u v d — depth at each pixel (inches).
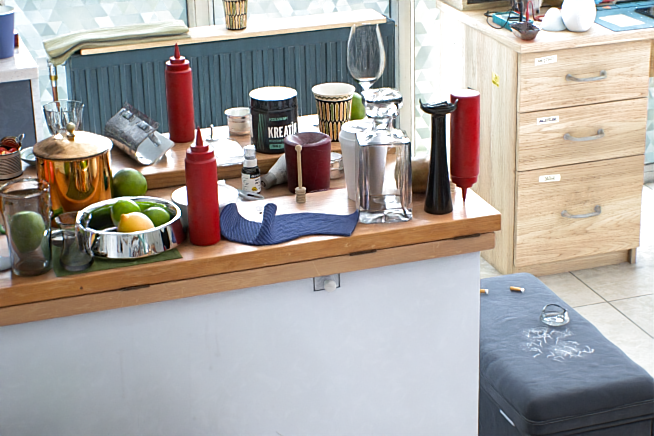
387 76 181.13
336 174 117.70
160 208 102.73
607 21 172.24
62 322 99.37
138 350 101.89
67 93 172.59
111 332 100.78
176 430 104.95
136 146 117.08
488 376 119.36
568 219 174.64
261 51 174.84
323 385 107.62
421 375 110.06
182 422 104.89
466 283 108.62
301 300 104.67
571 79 167.49
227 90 175.11
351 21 176.46
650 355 157.73
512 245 174.48
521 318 125.80
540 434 113.44
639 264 180.50
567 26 168.39
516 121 168.85
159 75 171.80
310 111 179.21
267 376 105.86
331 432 109.20
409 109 191.32
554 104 168.79
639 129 173.61
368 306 106.60
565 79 168.15
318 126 126.43
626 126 172.89
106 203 104.81
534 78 166.82
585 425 114.45
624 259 181.10
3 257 100.42
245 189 114.70
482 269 180.25
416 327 108.51
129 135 118.79
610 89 170.51
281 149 119.58
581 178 173.30
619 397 114.78
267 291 103.56
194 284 100.39
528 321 125.21
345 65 178.89
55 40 168.91
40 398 100.73
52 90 170.00
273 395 106.55
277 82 176.57
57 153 107.27
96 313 99.95
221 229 102.90
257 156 119.46
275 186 116.81
